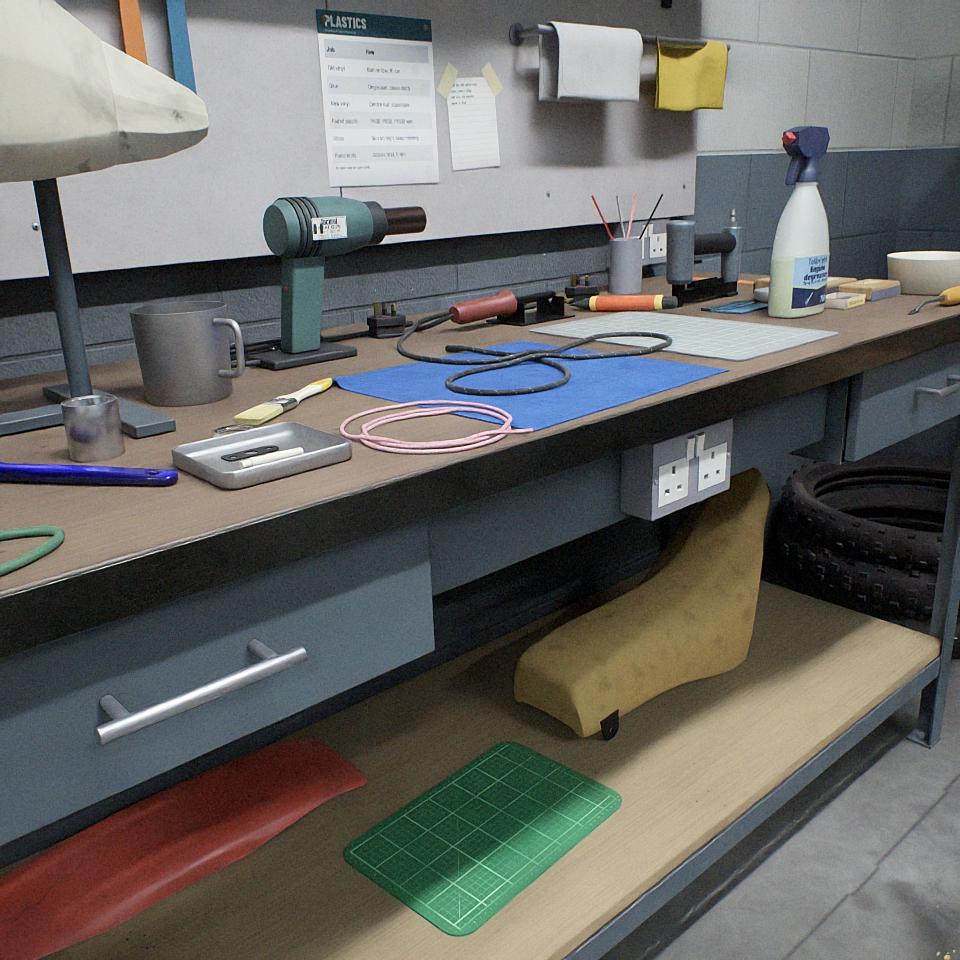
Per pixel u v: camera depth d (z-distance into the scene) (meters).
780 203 2.260
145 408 0.928
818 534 2.229
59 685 0.602
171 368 0.970
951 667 2.114
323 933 1.150
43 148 0.801
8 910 1.181
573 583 2.043
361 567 0.748
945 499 2.527
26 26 0.773
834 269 2.500
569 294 1.616
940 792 1.702
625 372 1.063
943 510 2.511
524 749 1.495
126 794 1.424
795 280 1.367
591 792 1.387
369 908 1.187
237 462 0.771
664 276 1.969
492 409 0.914
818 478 2.517
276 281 1.405
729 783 1.400
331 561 0.727
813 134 1.331
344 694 1.673
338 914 1.179
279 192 1.339
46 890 1.202
